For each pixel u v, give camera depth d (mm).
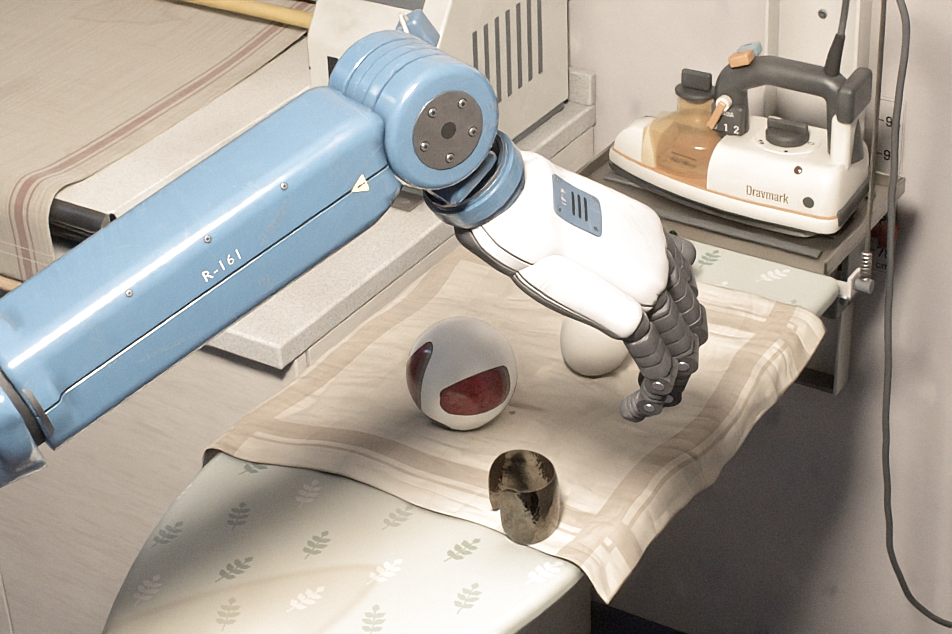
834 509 2459
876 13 2127
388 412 1719
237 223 1137
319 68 2170
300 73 2221
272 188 1144
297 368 1974
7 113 2158
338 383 1763
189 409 2090
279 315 1982
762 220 1987
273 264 1161
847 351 2331
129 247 1135
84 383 1118
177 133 2101
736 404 1716
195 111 2144
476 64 2157
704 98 2004
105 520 2261
